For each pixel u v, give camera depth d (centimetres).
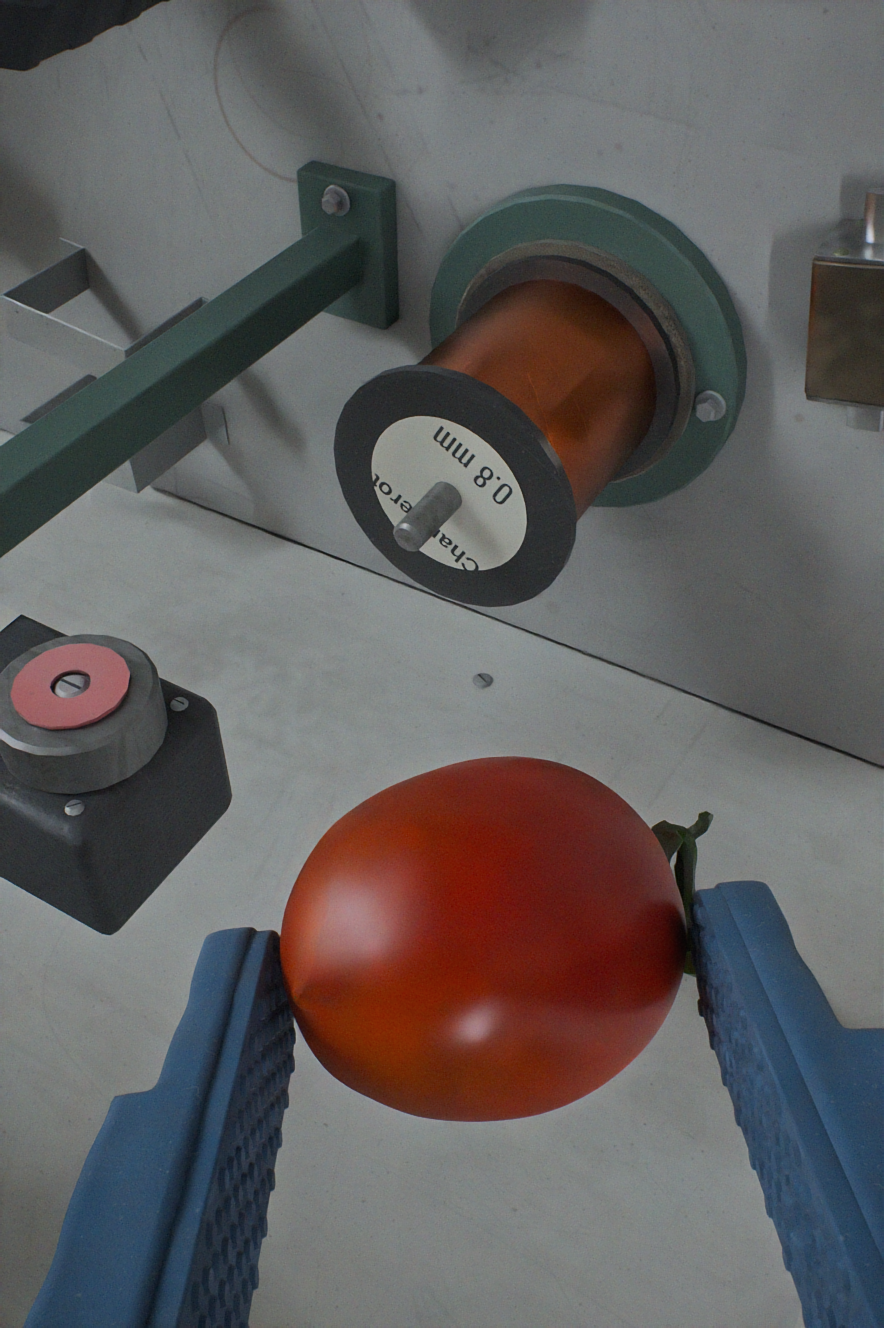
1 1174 41.2
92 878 27.4
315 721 55.7
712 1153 41.4
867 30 36.2
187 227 55.1
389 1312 38.0
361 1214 40.1
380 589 62.2
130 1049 44.3
